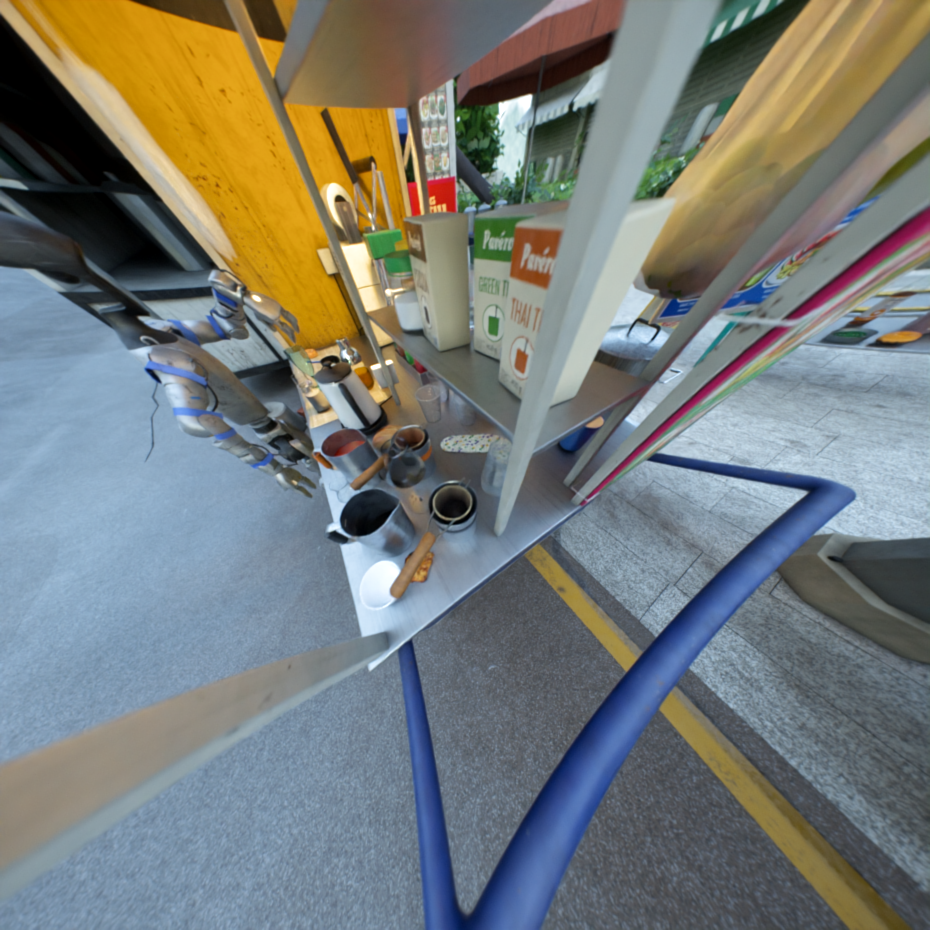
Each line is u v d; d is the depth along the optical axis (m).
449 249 0.324
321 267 1.109
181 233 2.128
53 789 0.111
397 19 0.238
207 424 0.638
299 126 0.894
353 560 0.509
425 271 0.342
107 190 1.905
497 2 0.244
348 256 0.948
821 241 0.549
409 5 0.224
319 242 1.059
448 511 0.457
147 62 0.765
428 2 0.225
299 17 0.263
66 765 0.114
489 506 0.565
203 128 0.828
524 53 2.786
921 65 0.171
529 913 0.224
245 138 0.862
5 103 2.546
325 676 0.240
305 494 0.893
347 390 0.609
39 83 2.544
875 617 0.964
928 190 0.163
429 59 0.310
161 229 2.043
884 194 0.169
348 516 0.432
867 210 0.173
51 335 3.932
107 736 0.123
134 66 0.762
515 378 0.303
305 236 1.029
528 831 0.244
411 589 0.461
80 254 0.571
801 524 0.394
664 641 0.315
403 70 0.326
